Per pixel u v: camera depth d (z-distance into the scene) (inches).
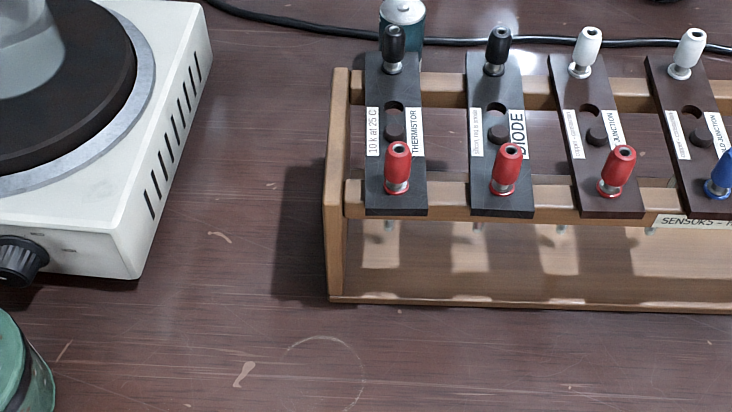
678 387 15.77
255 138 20.06
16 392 13.51
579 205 13.75
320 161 19.58
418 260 17.31
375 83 15.55
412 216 14.23
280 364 15.99
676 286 16.95
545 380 15.83
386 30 14.99
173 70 17.96
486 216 13.72
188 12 19.28
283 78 21.54
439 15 23.41
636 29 23.09
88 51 17.24
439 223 17.98
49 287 17.11
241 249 17.82
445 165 19.55
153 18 19.11
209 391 15.59
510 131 14.73
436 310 16.85
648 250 17.56
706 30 23.10
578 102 15.27
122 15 19.17
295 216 18.45
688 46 15.08
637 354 16.23
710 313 16.79
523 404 15.49
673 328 16.64
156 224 17.32
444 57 22.18
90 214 15.21
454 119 20.59
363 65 21.92
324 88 21.30
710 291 16.88
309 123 20.43
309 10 23.49
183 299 16.95
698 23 23.31
